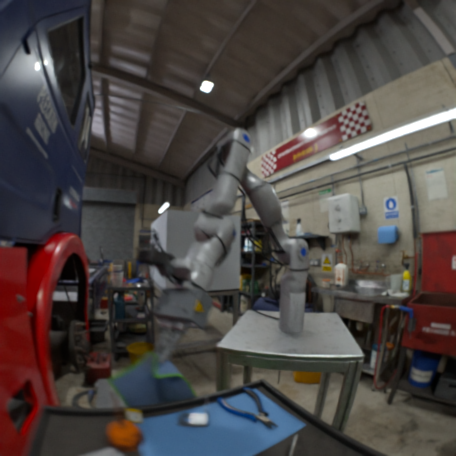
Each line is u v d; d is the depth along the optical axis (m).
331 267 2.520
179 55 3.301
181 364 2.085
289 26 2.279
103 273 3.199
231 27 2.529
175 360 2.167
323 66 2.563
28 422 0.320
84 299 1.836
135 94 4.545
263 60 3.101
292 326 0.671
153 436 0.230
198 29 2.655
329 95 2.544
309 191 2.944
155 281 2.794
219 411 0.309
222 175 0.575
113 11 2.214
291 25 2.255
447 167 1.224
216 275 2.393
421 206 1.511
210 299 0.398
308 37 2.378
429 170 1.405
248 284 3.716
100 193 7.611
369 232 2.063
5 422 0.216
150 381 0.313
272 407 0.314
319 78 2.727
